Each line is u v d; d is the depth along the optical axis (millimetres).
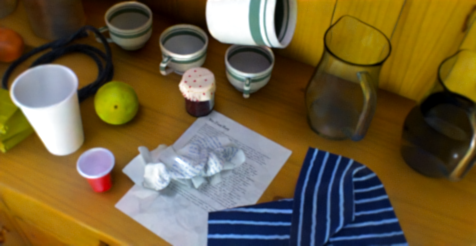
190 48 874
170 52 797
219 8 569
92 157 673
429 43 746
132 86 826
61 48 868
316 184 704
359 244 636
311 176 716
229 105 807
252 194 690
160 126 769
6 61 841
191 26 849
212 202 678
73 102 656
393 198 698
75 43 895
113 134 753
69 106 649
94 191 681
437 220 677
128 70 853
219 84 840
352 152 752
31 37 900
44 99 706
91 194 677
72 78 670
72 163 711
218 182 697
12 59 839
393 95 844
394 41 771
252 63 852
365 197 696
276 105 813
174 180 700
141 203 671
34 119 643
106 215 656
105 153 669
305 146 756
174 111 792
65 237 833
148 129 763
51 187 682
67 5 857
